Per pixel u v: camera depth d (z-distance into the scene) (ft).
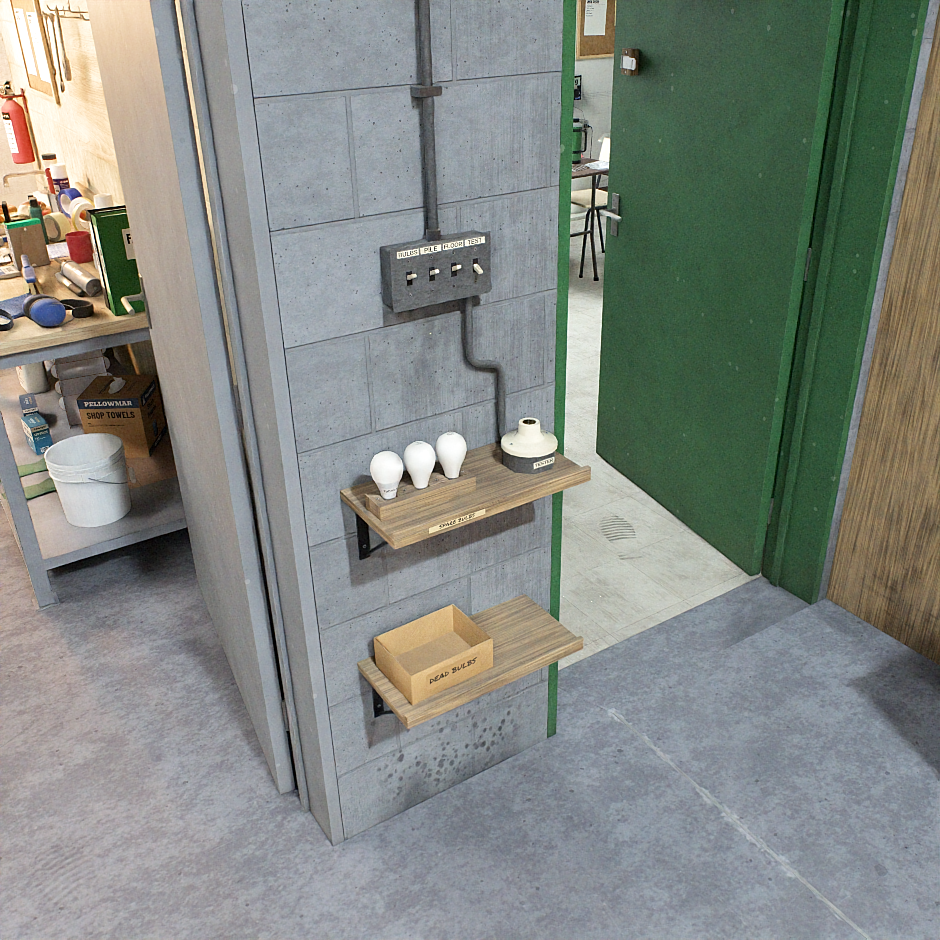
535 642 6.663
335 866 6.968
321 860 7.018
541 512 6.947
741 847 7.039
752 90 8.542
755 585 10.009
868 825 7.193
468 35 5.159
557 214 5.965
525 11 5.291
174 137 5.181
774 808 7.358
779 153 8.392
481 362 5.984
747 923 6.480
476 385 6.145
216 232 5.304
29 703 8.622
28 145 16.134
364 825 7.223
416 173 5.312
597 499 11.693
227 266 5.355
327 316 5.356
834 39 7.656
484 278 5.656
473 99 5.327
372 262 5.379
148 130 5.934
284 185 4.921
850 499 9.164
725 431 9.985
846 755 7.833
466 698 6.198
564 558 10.537
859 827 7.178
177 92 5.094
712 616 9.548
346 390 5.616
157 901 6.737
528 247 5.941
